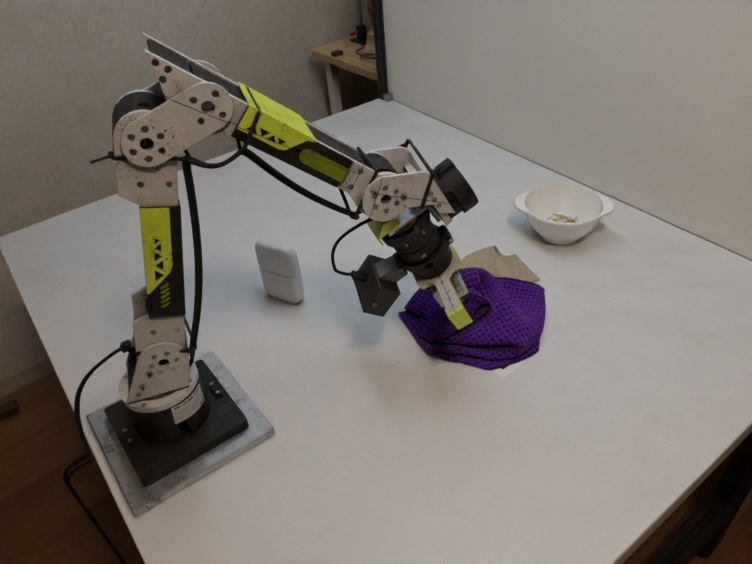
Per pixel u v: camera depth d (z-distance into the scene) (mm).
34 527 1488
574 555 633
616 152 1114
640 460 715
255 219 1186
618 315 911
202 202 1251
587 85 1101
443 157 1335
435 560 639
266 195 1256
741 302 915
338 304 972
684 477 694
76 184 1695
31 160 1590
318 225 1155
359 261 1058
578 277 986
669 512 684
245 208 1221
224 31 1765
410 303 934
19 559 1424
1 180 1565
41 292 1048
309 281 1023
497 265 997
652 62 981
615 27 1006
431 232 728
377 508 690
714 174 980
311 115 2098
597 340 873
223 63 1808
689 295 935
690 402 776
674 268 988
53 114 1574
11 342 1781
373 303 764
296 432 781
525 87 1221
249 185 1294
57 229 1207
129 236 1169
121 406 798
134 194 565
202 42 1738
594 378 818
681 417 759
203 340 927
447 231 752
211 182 1316
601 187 1177
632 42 994
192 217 588
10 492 1571
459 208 711
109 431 785
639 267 996
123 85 1654
